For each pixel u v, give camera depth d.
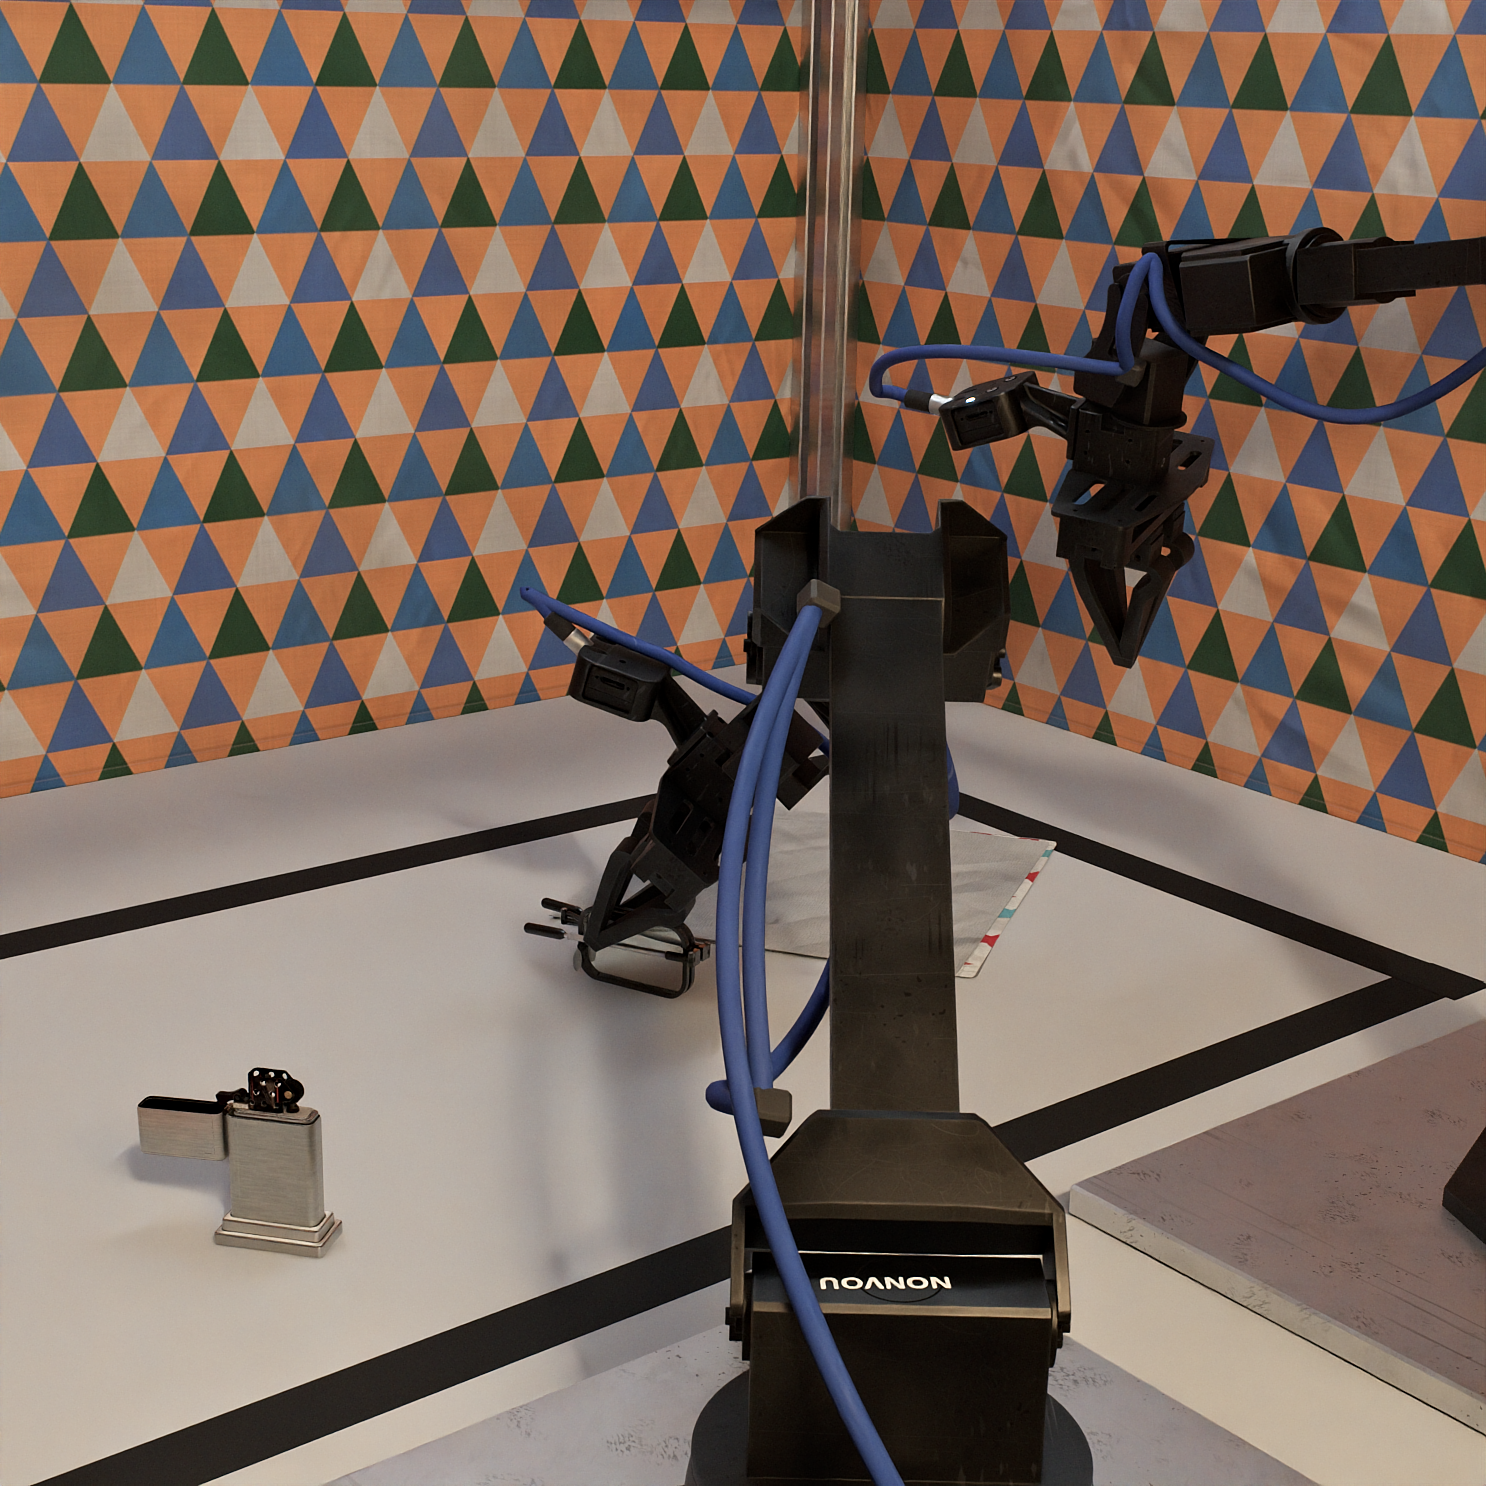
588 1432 0.852
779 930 1.380
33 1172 1.070
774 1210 0.679
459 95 1.689
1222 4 1.587
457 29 1.675
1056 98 1.719
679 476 1.902
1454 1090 1.155
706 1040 1.231
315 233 1.643
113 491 1.594
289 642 1.710
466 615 1.803
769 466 1.960
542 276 1.772
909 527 1.925
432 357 1.728
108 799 1.598
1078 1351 0.913
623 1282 0.987
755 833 0.767
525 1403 0.869
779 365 1.941
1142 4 1.641
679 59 1.803
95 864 1.472
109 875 1.453
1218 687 1.690
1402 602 1.551
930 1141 0.708
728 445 1.927
